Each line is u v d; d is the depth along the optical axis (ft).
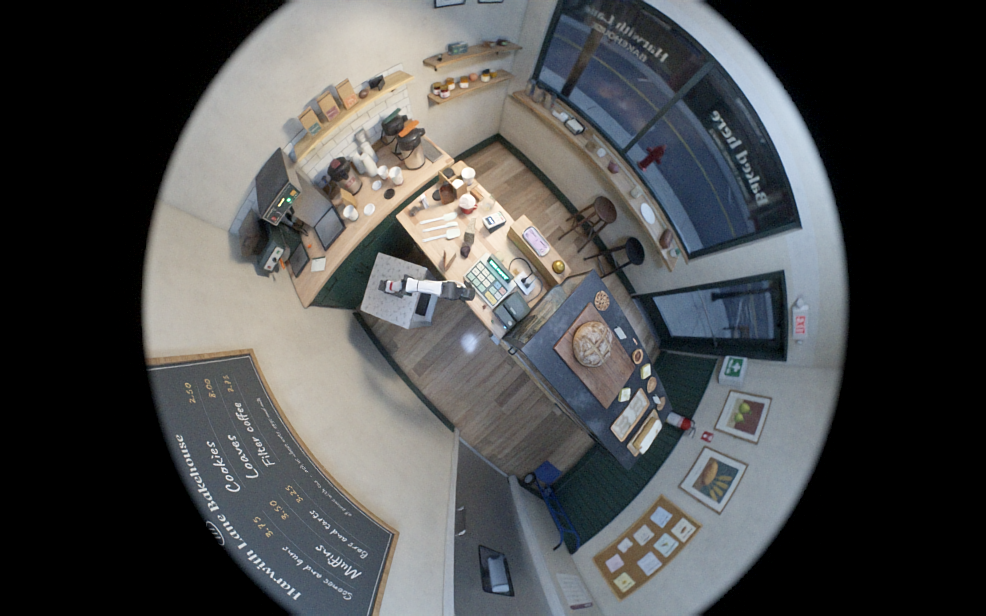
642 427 2.830
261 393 1.362
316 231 3.604
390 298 4.157
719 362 4.569
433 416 6.141
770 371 1.985
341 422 2.676
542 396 7.277
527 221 3.854
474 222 3.815
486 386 7.033
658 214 4.490
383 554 1.146
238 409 0.833
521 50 3.162
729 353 4.058
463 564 1.907
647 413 2.873
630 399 2.823
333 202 3.788
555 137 5.492
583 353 2.433
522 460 7.023
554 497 6.134
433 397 6.758
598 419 2.721
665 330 7.591
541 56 3.135
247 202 1.631
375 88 2.197
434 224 4.115
